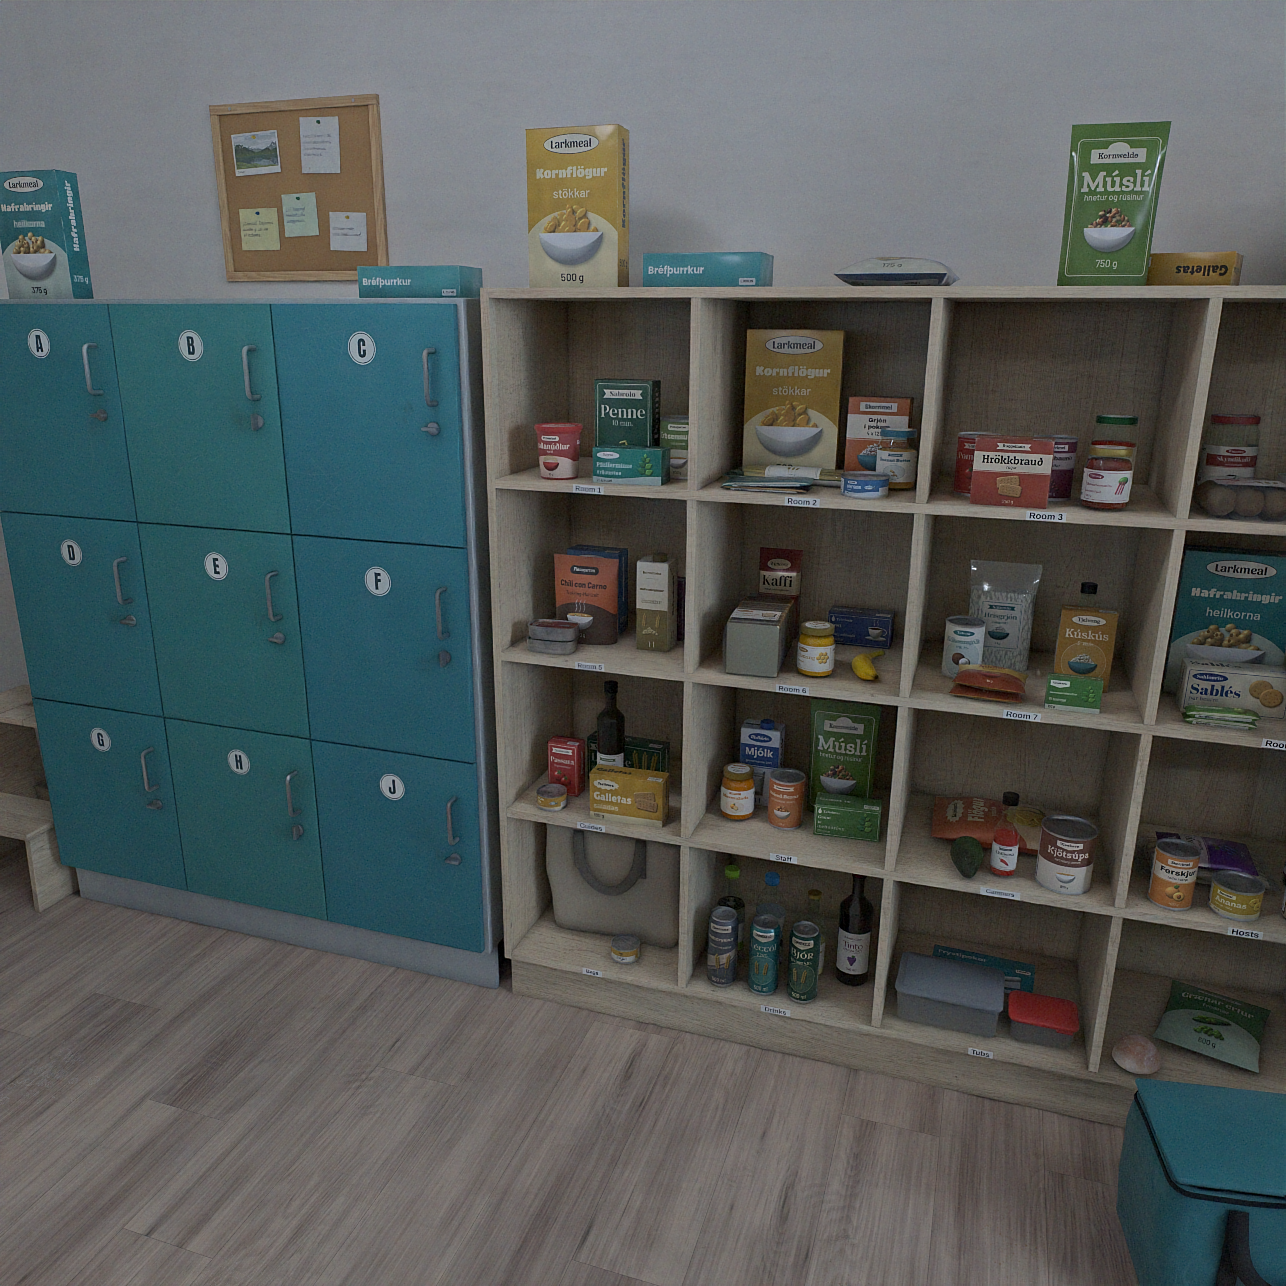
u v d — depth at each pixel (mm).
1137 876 2050
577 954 2418
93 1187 1933
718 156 2188
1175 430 1820
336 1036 2347
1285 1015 2215
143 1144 2035
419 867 2419
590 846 2418
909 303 2130
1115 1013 2220
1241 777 2179
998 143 2018
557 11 2210
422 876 2423
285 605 2333
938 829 2178
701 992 2287
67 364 2342
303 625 2333
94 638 2545
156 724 2558
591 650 2225
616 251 2011
